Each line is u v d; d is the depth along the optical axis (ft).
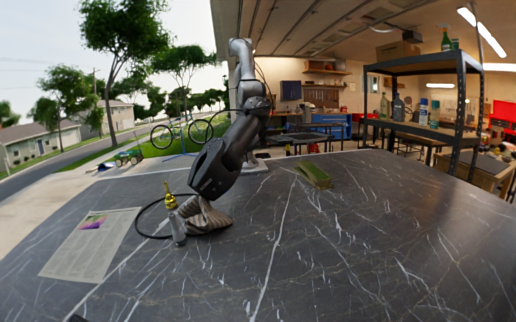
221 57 15.849
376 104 18.969
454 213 1.063
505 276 0.374
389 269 0.773
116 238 1.062
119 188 1.975
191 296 0.715
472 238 0.752
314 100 17.664
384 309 0.565
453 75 13.313
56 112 35.656
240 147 1.330
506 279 0.355
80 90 36.979
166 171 2.549
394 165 2.284
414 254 0.820
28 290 0.353
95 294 0.579
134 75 27.628
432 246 0.831
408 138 4.842
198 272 0.869
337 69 16.155
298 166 2.460
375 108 19.102
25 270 0.459
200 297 0.715
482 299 0.365
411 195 1.467
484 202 1.063
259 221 1.336
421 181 1.720
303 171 2.173
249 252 1.030
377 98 18.758
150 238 1.116
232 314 0.639
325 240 1.085
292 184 1.929
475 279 0.485
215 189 1.220
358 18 6.214
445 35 1.952
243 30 6.118
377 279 0.734
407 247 0.888
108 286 0.658
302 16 6.578
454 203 1.192
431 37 7.154
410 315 0.491
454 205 1.164
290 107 17.491
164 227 1.254
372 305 0.603
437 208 1.188
